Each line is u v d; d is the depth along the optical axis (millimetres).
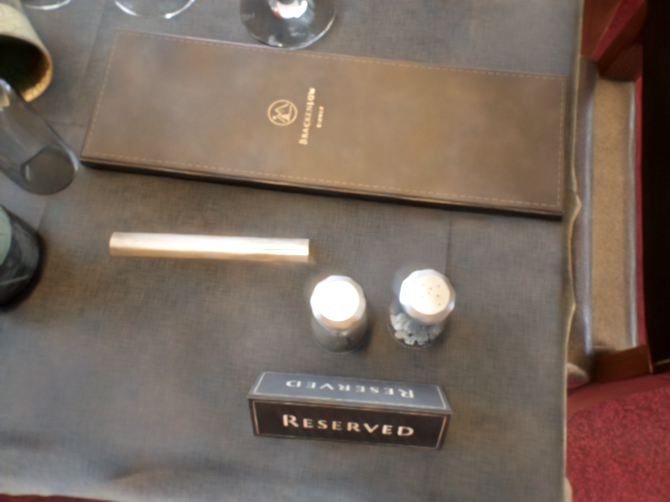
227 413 448
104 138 503
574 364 731
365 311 470
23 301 475
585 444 1156
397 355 459
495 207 482
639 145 1341
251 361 459
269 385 425
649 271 647
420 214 494
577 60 539
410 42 543
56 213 497
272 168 494
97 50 543
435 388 442
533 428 443
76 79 535
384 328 465
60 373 458
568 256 486
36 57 513
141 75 521
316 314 391
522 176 489
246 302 473
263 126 505
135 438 444
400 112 508
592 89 845
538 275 477
